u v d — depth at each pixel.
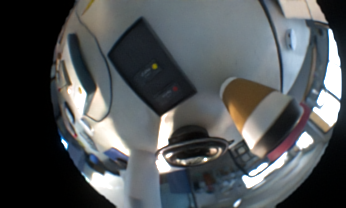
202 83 0.122
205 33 0.098
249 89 0.075
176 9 0.079
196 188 3.490
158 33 0.086
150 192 0.061
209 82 0.124
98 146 0.133
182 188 0.395
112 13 0.054
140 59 0.086
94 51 0.064
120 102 0.104
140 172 0.097
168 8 0.076
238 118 0.072
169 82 0.104
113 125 0.116
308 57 0.283
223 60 0.116
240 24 0.100
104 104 0.097
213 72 0.119
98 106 0.094
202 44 0.102
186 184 0.420
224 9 0.088
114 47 0.069
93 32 0.051
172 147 0.090
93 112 0.093
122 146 0.144
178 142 0.087
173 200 0.516
